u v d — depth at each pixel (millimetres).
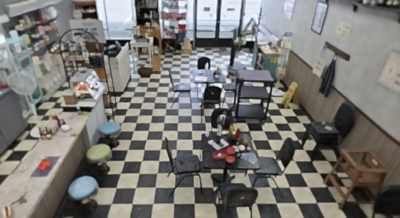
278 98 6562
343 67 4476
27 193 2883
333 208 3667
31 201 2789
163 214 3549
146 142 4924
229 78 7641
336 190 3955
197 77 5814
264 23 8986
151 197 3797
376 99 3700
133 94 6661
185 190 3917
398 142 3324
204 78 5769
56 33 7460
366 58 3905
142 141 4950
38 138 4997
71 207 3629
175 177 4145
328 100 4947
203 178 4134
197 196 3822
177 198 3786
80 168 4273
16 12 5277
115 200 3745
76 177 4107
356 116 4127
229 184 3423
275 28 7885
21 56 5416
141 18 8862
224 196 3250
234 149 3522
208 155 3496
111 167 4331
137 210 3601
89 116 4344
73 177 4019
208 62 6611
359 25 4067
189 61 8877
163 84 7221
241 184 3426
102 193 3853
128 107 6076
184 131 5252
